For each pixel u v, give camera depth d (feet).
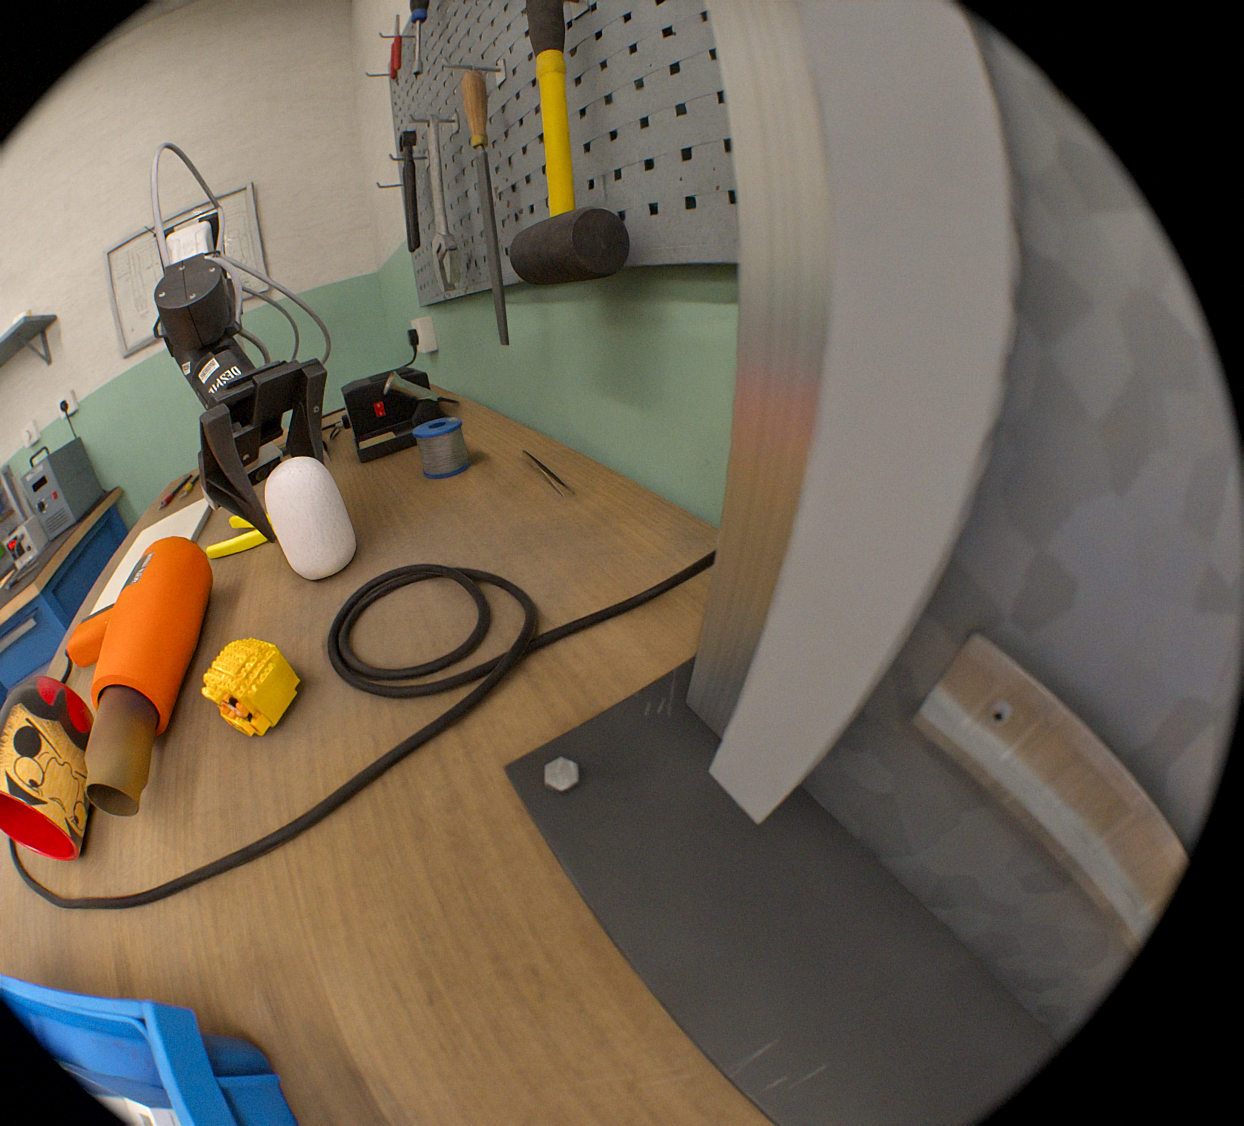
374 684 0.707
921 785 0.281
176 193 1.986
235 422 0.846
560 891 0.431
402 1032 0.266
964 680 0.225
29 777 0.250
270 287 3.429
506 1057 0.248
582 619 0.797
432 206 1.765
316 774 0.579
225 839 0.460
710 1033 0.235
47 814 0.252
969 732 0.223
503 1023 0.287
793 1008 0.232
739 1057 0.199
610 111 0.618
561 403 1.640
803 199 0.176
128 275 2.192
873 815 0.350
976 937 0.177
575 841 0.459
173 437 3.609
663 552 0.981
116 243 1.811
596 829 0.470
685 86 0.436
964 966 0.166
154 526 1.562
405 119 1.523
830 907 0.322
